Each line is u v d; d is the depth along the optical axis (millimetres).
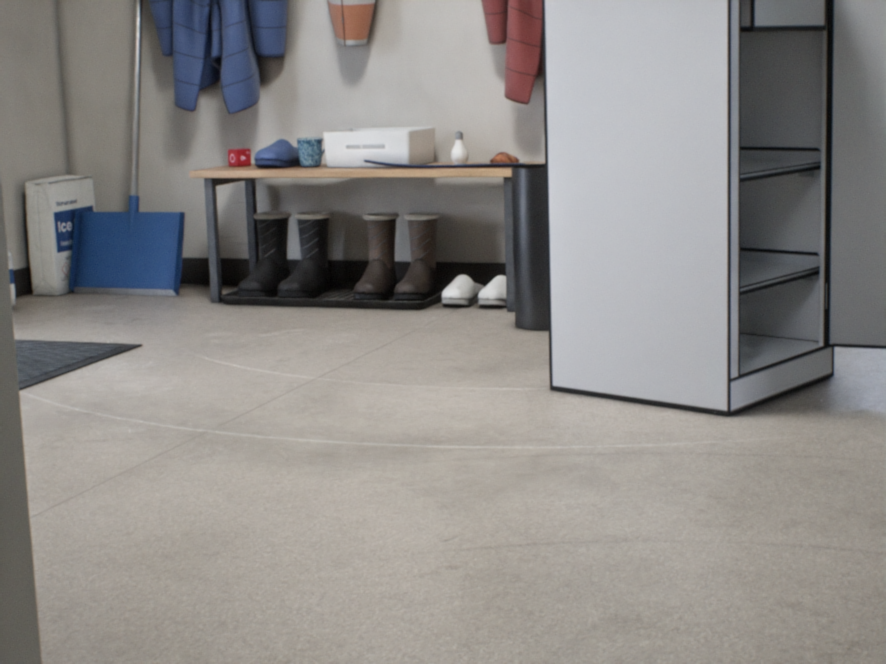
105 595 2345
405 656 2067
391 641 2122
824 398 3495
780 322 3791
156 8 5326
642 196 3410
